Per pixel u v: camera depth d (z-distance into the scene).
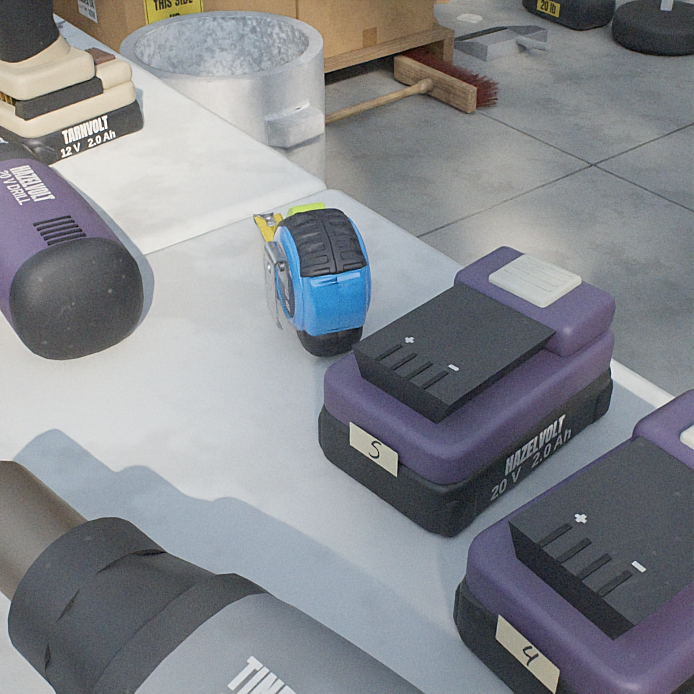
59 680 0.277
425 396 0.362
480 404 0.374
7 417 0.437
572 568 0.293
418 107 2.578
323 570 0.365
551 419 0.396
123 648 0.257
